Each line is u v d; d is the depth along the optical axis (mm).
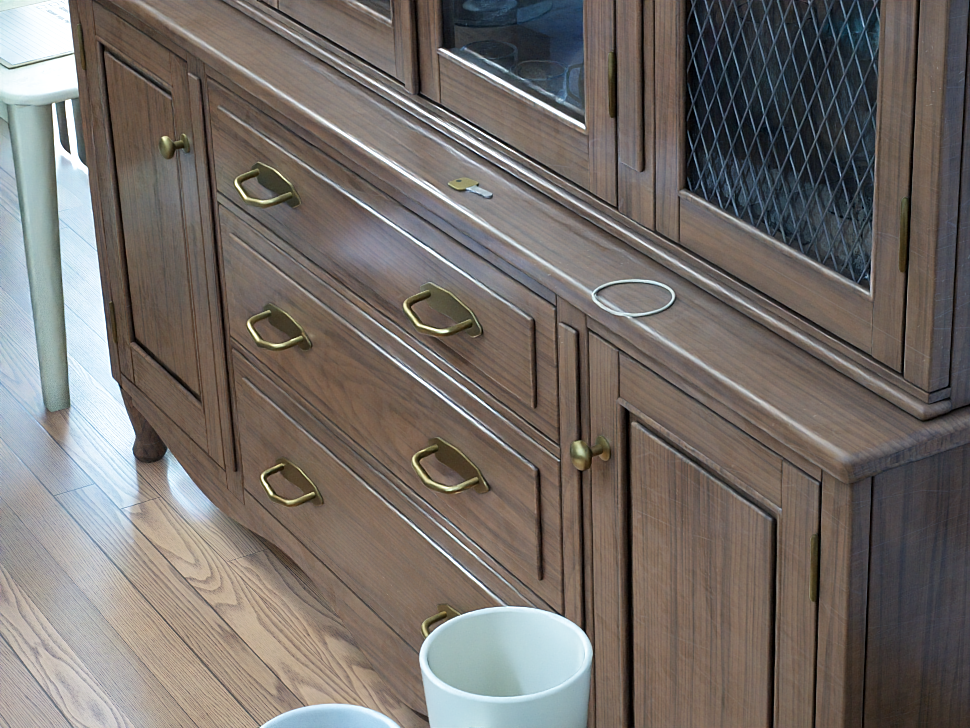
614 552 2091
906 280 1751
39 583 2931
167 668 2758
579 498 2115
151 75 2756
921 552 1818
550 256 2048
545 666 1268
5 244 3842
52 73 3229
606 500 2080
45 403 3340
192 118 2670
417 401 2350
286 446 2677
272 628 2824
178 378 2965
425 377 2332
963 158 1690
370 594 2577
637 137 2004
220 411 2830
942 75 1654
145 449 3178
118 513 3074
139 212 2916
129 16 2773
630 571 2092
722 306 1949
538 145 2165
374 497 2501
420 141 2292
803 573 1839
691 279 1983
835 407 1790
